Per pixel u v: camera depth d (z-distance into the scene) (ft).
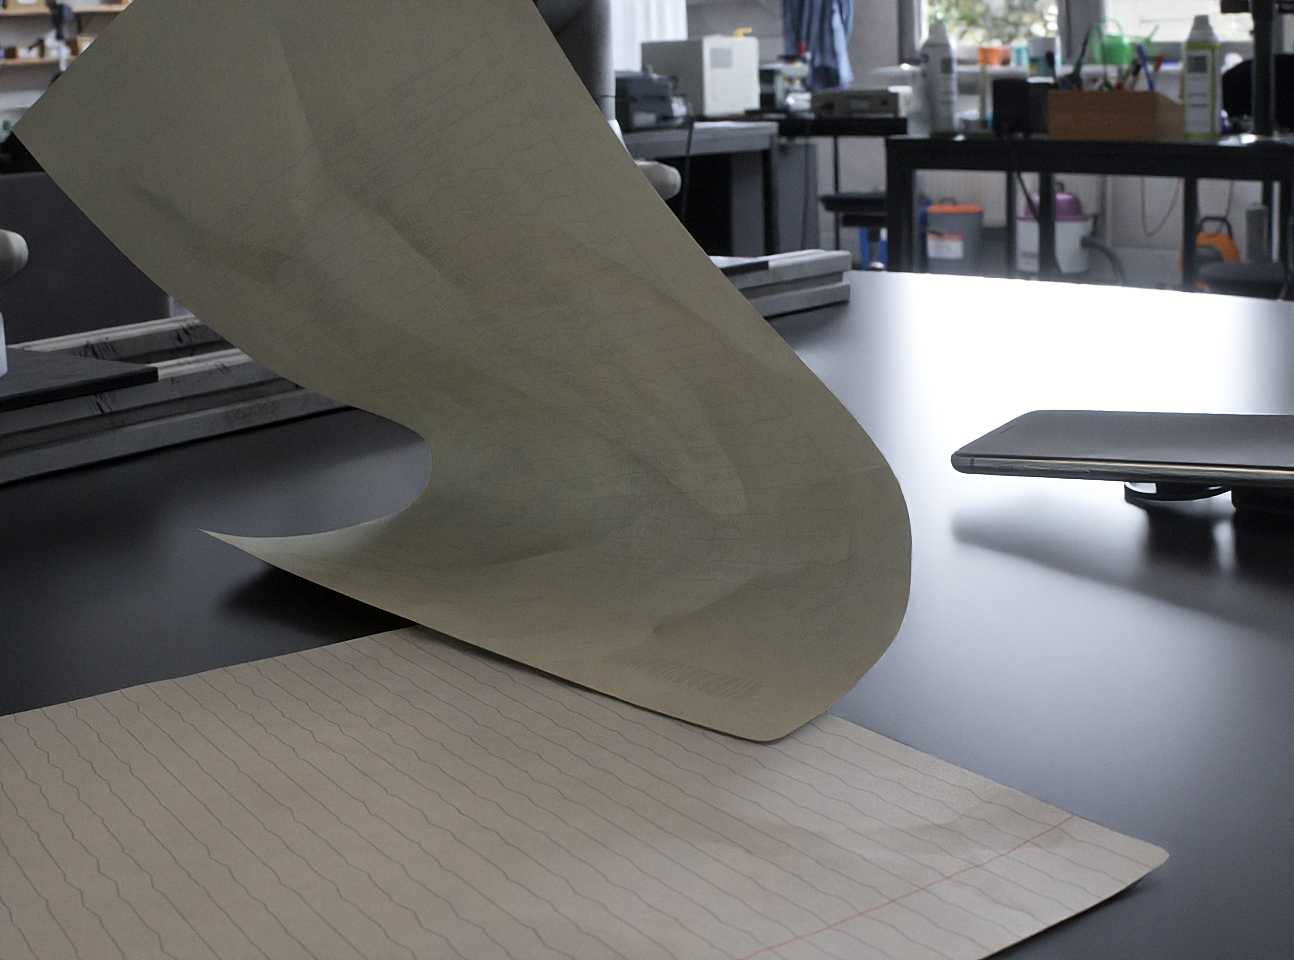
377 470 2.000
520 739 1.153
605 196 1.176
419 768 1.104
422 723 1.186
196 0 1.375
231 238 1.536
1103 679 1.228
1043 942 0.852
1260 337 2.793
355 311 1.533
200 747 1.149
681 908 0.901
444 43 1.196
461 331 1.468
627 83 12.019
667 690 1.225
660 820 1.017
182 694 1.254
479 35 1.158
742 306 1.176
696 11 26.229
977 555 1.562
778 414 1.278
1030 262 21.950
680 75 16.616
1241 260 21.418
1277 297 9.779
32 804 1.055
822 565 1.313
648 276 1.218
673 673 1.257
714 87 16.586
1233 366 2.519
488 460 1.714
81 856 0.980
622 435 1.487
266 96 1.385
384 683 1.271
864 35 24.443
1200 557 1.526
